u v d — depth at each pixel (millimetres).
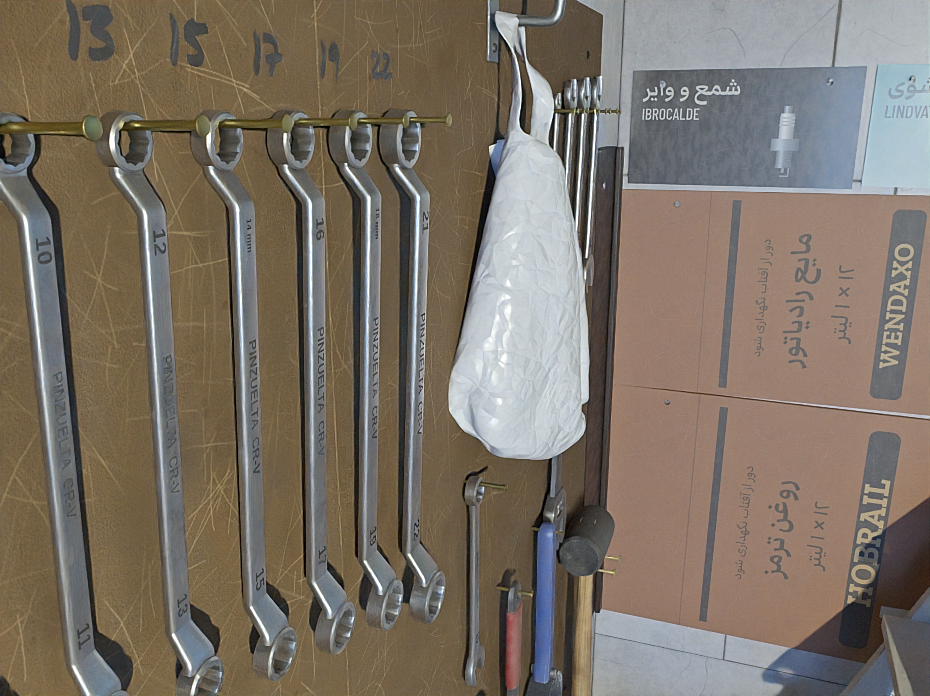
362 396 430
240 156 315
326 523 408
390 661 538
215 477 341
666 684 1564
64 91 251
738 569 1444
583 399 674
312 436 383
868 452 1318
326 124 345
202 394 327
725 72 1250
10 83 233
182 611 311
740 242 1301
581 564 978
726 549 1442
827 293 1277
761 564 1428
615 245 1252
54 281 234
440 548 609
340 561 456
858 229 1239
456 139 562
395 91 466
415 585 516
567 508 1044
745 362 1347
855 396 1302
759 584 1438
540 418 621
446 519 615
